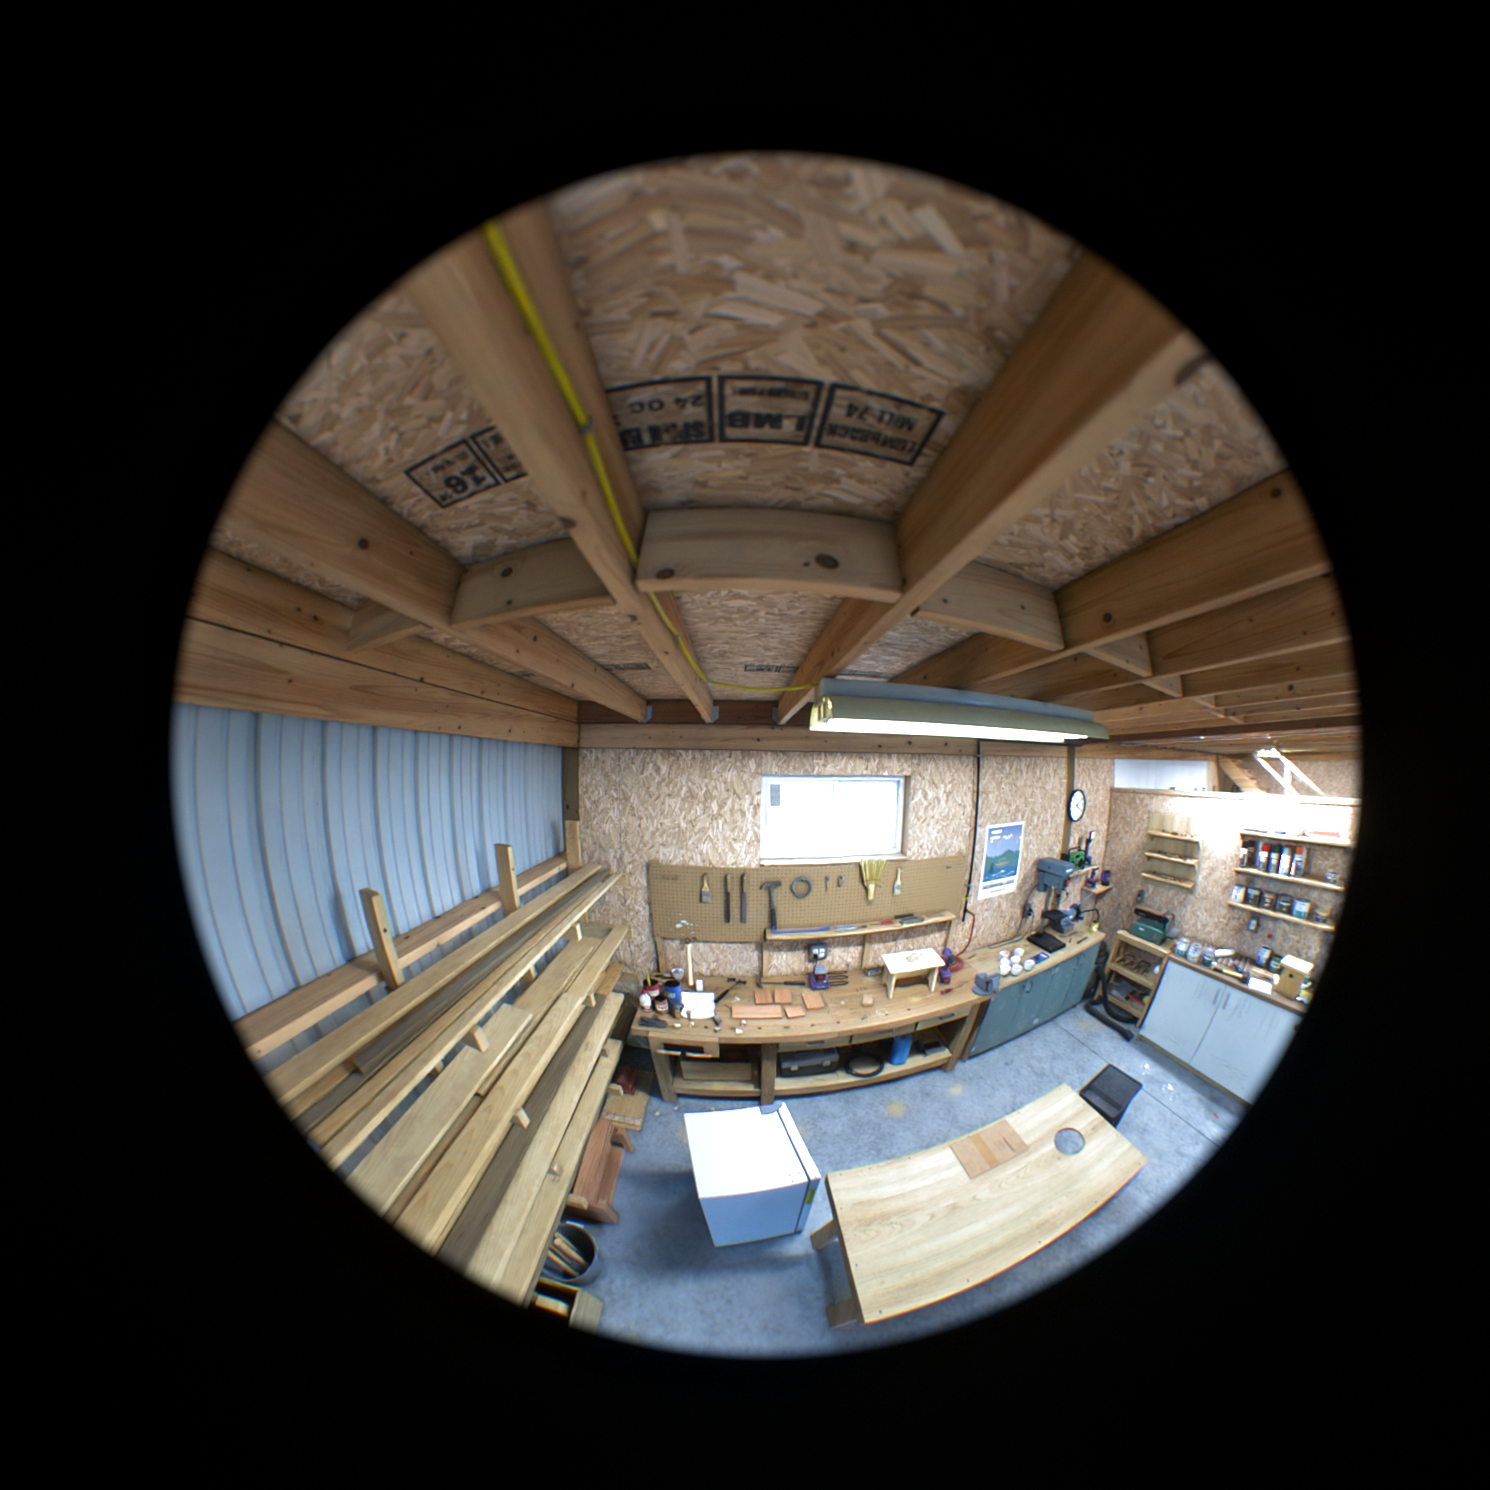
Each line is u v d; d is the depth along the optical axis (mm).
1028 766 2516
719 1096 1788
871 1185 574
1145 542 278
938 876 2391
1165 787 2756
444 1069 461
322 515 117
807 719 2345
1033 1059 1570
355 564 204
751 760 2360
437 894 924
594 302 97
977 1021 1904
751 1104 1719
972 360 147
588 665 1270
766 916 2301
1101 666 757
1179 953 1076
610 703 1566
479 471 263
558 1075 917
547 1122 643
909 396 222
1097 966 1985
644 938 2282
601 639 1082
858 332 150
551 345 98
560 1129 633
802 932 2229
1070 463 142
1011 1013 1864
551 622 882
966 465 261
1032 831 2512
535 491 351
